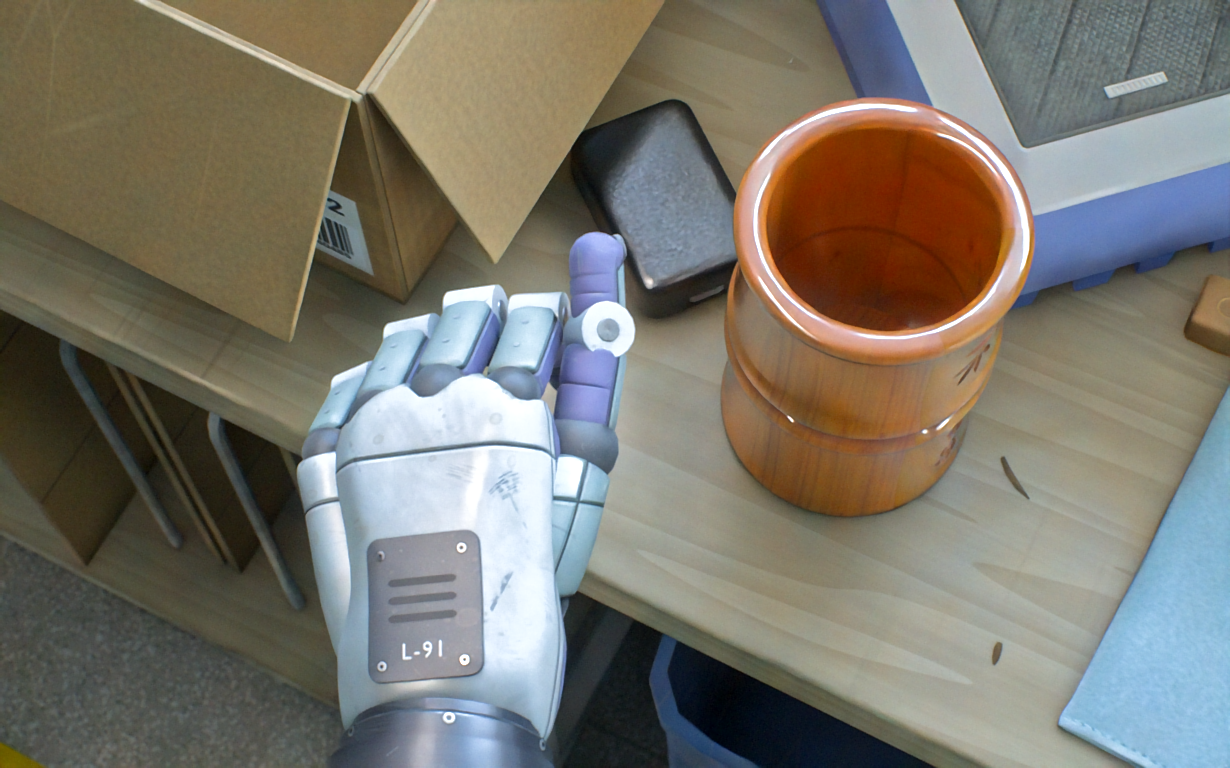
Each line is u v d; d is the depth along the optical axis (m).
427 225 0.793
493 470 0.551
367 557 0.557
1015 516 0.768
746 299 0.682
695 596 0.756
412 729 0.529
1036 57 0.749
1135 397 0.789
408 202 0.762
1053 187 0.742
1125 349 0.798
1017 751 0.729
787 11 0.870
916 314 0.780
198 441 1.346
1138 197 0.755
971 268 0.710
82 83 0.709
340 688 0.565
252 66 0.679
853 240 0.750
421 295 0.813
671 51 0.862
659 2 0.790
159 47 0.690
